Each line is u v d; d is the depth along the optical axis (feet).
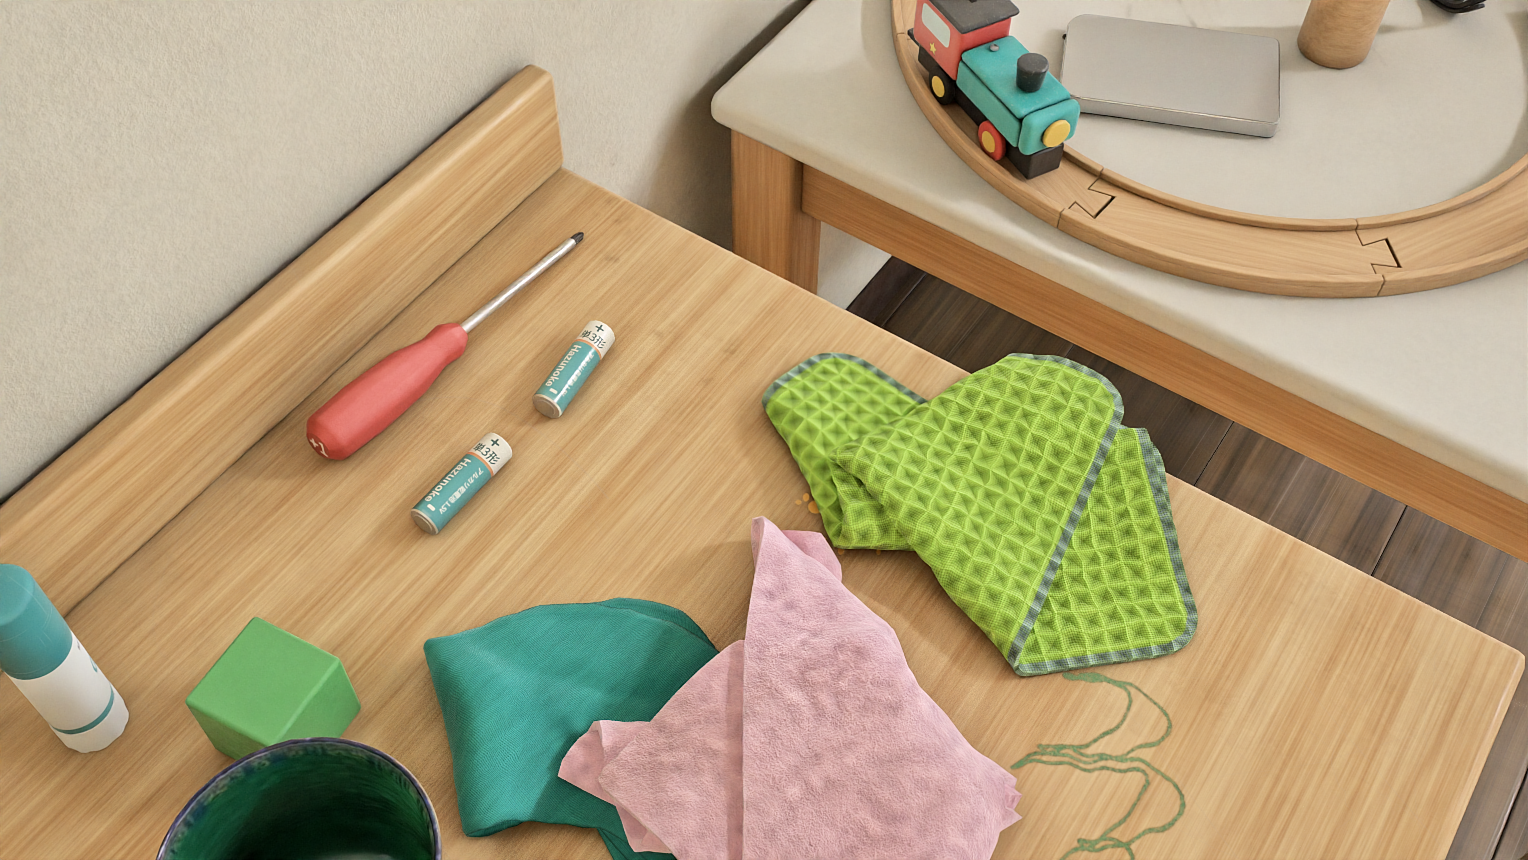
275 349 2.044
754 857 1.651
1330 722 1.861
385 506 2.051
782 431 2.094
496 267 2.321
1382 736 1.850
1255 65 2.760
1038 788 1.807
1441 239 2.508
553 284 2.300
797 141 2.705
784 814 1.671
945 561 1.935
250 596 1.965
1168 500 2.051
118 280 1.838
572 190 2.424
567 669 1.873
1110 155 2.667
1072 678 1.895
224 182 1.913
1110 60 2.768
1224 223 2.529
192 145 1.837
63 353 1.818
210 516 2.041
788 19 3.051
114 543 1.951
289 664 1.758
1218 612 1.955
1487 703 1.878
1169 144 2.685
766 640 1.806
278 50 1.885
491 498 2.060
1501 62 2.822
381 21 2.021
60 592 1.908
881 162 2.655
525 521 2.037
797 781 1.689
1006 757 1.831
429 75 2.160
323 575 1.985
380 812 1.653
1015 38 2.585
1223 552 2.011
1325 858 1.757
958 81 2.607
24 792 1.801
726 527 2.032
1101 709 1.871
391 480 2.078
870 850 1.676
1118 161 2.658
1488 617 3.825
